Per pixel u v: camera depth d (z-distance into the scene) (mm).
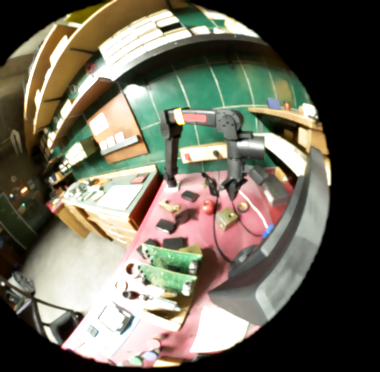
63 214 1376
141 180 762
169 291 200
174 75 382
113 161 966
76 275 978
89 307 548
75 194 1100
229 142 212
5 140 905
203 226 373
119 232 764
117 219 595
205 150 556
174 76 386
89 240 1569
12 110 598
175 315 133
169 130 366
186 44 161
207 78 322
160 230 436
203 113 226
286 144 169
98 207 698
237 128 169
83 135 941
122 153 864
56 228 2291
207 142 551
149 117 606
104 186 992
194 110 245
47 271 1024
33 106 659
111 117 690
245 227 270
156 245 367
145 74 421
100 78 378
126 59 290
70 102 556
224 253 246
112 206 625
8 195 1552
